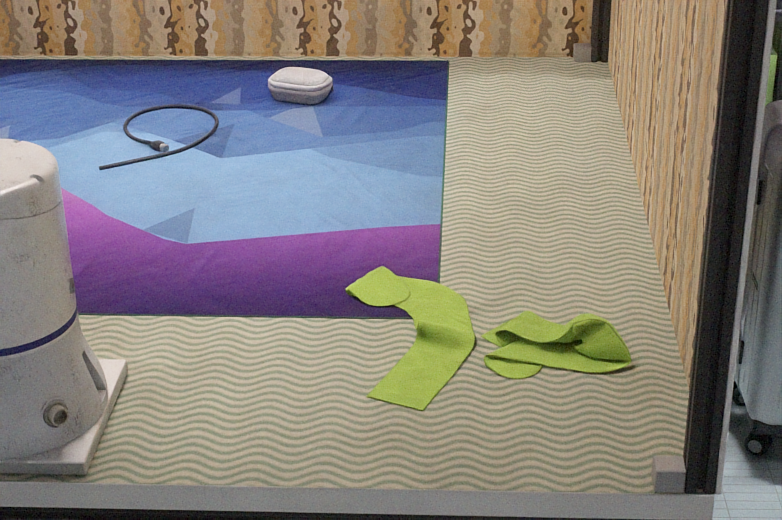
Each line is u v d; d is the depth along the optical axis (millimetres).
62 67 2565
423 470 1463
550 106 2361
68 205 2044
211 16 2575
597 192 2058
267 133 2273
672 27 1745
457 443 1505
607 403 1568
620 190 2063
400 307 1762
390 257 1885
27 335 1435
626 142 2220
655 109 1895
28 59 2606
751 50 1208
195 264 1876
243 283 1827
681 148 1662
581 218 1982
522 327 1688
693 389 1372
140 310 1768
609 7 2499
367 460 1480
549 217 1987
